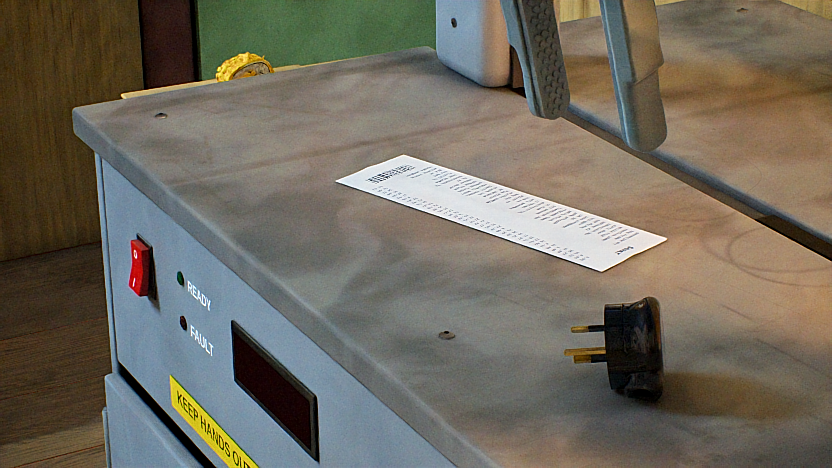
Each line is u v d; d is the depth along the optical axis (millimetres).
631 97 802
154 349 1276
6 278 2867
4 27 2802
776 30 1440
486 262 1055
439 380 928
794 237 1087
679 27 1450
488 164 1192
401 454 962
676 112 1276
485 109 1286
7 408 2492
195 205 1137
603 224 1100
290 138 1239
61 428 2441
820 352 950
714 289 1019
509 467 851
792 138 1228
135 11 2891
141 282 1247
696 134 1237
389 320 990
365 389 986
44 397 2518
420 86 1331
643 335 895
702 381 924
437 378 930
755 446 865
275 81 1345
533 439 874
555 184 1160
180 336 1224
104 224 1319
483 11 1296
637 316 900
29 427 2444
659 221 1105
